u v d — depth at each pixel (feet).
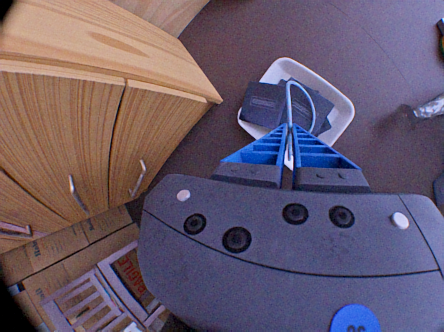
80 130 0.328
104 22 0.327
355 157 0.756
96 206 0.947
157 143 0.927
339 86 0.733
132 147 0.730
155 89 0.513
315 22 0.686
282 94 0.799
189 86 0.763
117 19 0.431
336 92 0.688
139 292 1.840
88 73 0.236
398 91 0.527
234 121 1.115
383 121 0.624
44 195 0.290
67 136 0.285
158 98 0.564
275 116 0.839
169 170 1.619
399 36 0.411
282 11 0.764
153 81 0.510
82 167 0.466
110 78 0.314
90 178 0.587
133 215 3.076
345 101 0.675
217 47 1.073
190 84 0.791
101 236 2.188
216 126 1.197
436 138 0.407
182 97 0.684
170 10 0.896
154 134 0.802
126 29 0.475
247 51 0.966
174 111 0.747
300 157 0.237
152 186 1.951
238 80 1.043
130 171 0.965
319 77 0.714
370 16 0.474
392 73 0.522
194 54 1.198
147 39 0.635
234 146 1.149
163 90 0.561
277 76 0.881
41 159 0.211
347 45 0.633
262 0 0.800
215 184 0.170
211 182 0.175
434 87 0.357
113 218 2.802
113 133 0.531
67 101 0.213
